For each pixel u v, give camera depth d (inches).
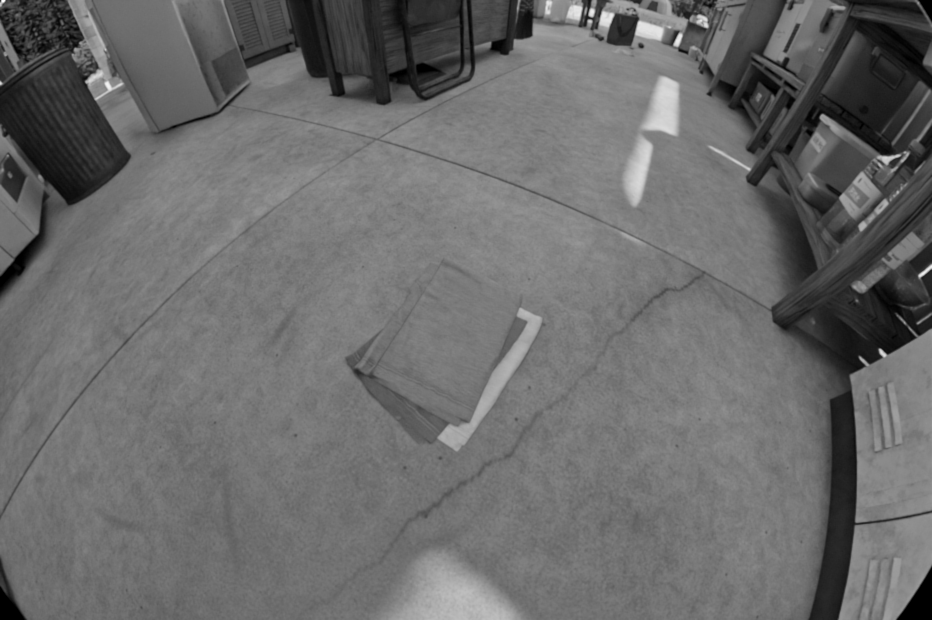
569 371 18.06
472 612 10.58
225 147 36.02
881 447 8.64
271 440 15.07
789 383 16.78
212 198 28.55
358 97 44.13
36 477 10.11
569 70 57.68
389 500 13.72
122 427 14.09
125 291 20.85
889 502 6.38
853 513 8.90
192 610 8.83
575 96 46.52
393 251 23.58
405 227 25.18
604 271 22.81
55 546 7.93
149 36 29.22
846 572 6.90
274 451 14.73
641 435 15.59
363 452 15.11
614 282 22.20
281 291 21.19
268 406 16.22
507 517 13.34
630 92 51.82
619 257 23.75
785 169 25.38
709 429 15.46
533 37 82.55
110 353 17.16
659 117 44.57
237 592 10.01
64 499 10.10
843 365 17.21
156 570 9.59
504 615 10.47
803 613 7.43
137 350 17.58
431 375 16.81
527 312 19.96
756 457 14.03
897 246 10.45
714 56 63.24
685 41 104.51
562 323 20.05
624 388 17.33
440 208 26.67
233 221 26.03
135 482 12.26
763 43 43.72
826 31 21.17
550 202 27.61
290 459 14.56
